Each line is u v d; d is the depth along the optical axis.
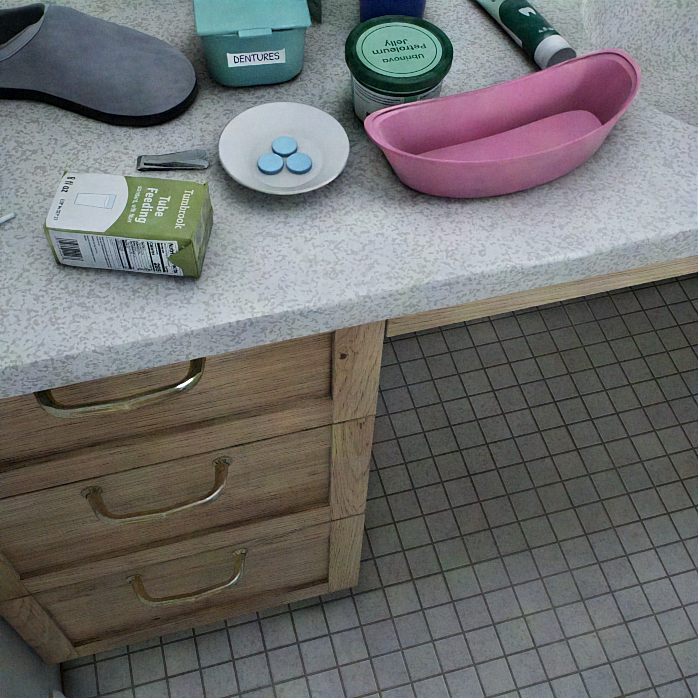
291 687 1.318
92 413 0.675
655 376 1.647
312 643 1.355
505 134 0.775
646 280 0.820
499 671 1.339
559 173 0.742
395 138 0.736
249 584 1.203
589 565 1.437
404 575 1.419
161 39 0.841
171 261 0.660
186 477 0.891
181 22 0.857
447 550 1.445
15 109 0.781
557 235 0.714
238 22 0.751
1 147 0.754
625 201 0.738
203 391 0.787
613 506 1.496
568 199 0.737
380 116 0.719
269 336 0.679
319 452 0.942
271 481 0.968
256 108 0.755
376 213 0.723
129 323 0.654
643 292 1.758
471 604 1.395
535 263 0.699
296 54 0.785
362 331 0.762
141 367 0.667
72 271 0.681
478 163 0.689
